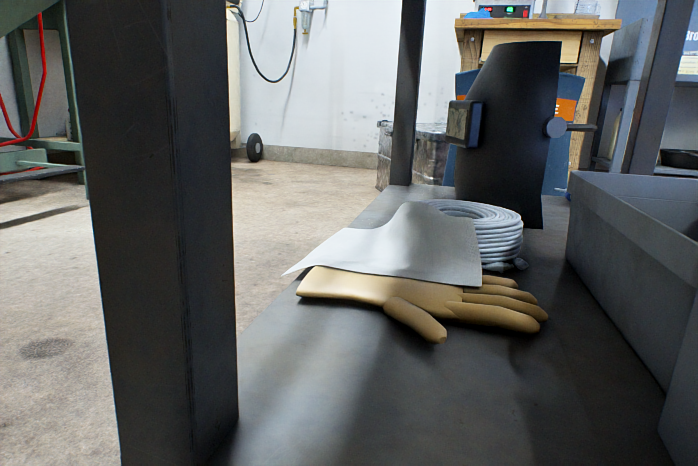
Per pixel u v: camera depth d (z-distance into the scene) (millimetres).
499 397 319
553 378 344
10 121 2118
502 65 746
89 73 193
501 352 377
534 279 541
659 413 310
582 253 537
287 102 3132
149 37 182
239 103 2927
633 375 353
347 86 3001
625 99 2198
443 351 375
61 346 814
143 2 178
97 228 214
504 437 281
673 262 313
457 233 542
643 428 294
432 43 2802
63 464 561
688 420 255
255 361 348
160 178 198
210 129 217
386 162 2199
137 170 200
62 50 1988
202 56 204
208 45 207
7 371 736
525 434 284
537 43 715
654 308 349
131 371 234
